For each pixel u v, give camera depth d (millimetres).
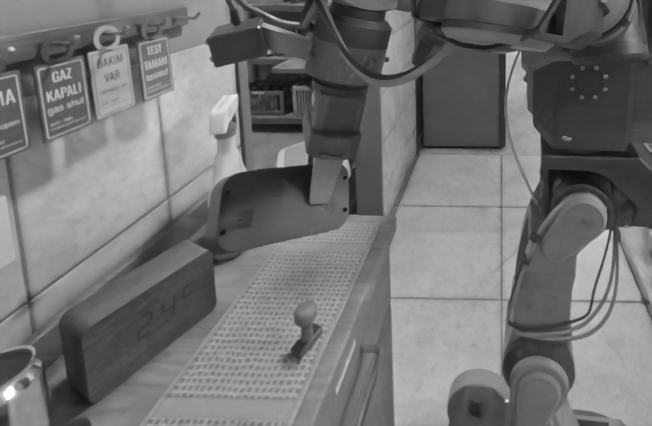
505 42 232
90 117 542
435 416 1216
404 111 2444
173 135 718
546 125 671
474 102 2819
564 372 734
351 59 368
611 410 1233
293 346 519
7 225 452
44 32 506
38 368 401
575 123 652
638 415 1220
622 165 695
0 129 449
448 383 1310
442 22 258
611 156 698
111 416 453
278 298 605
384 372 765
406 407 1240
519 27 230
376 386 715
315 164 433
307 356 518
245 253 699
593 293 742
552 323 758
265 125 3265
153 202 677
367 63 443
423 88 2814
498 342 1448
